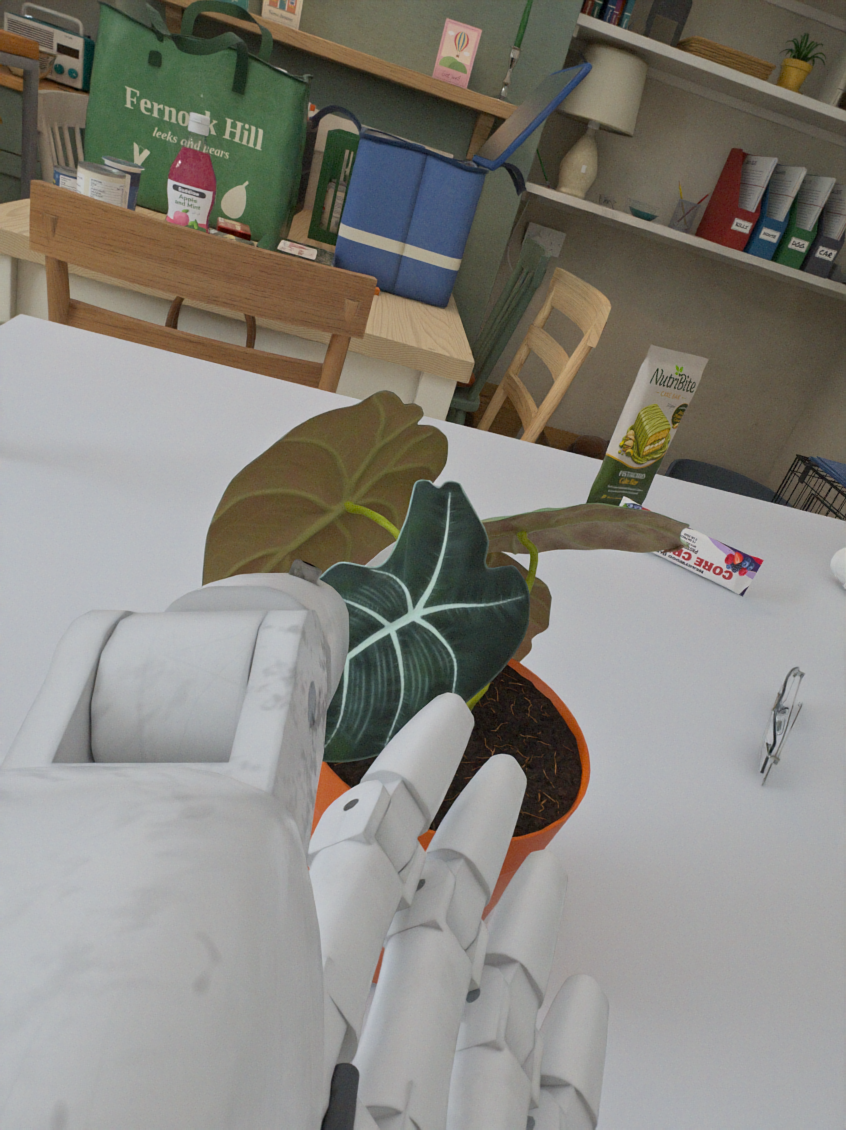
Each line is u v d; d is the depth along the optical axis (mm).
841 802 517
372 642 226
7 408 665
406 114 2357
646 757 498
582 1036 138
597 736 503
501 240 2545
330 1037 85
